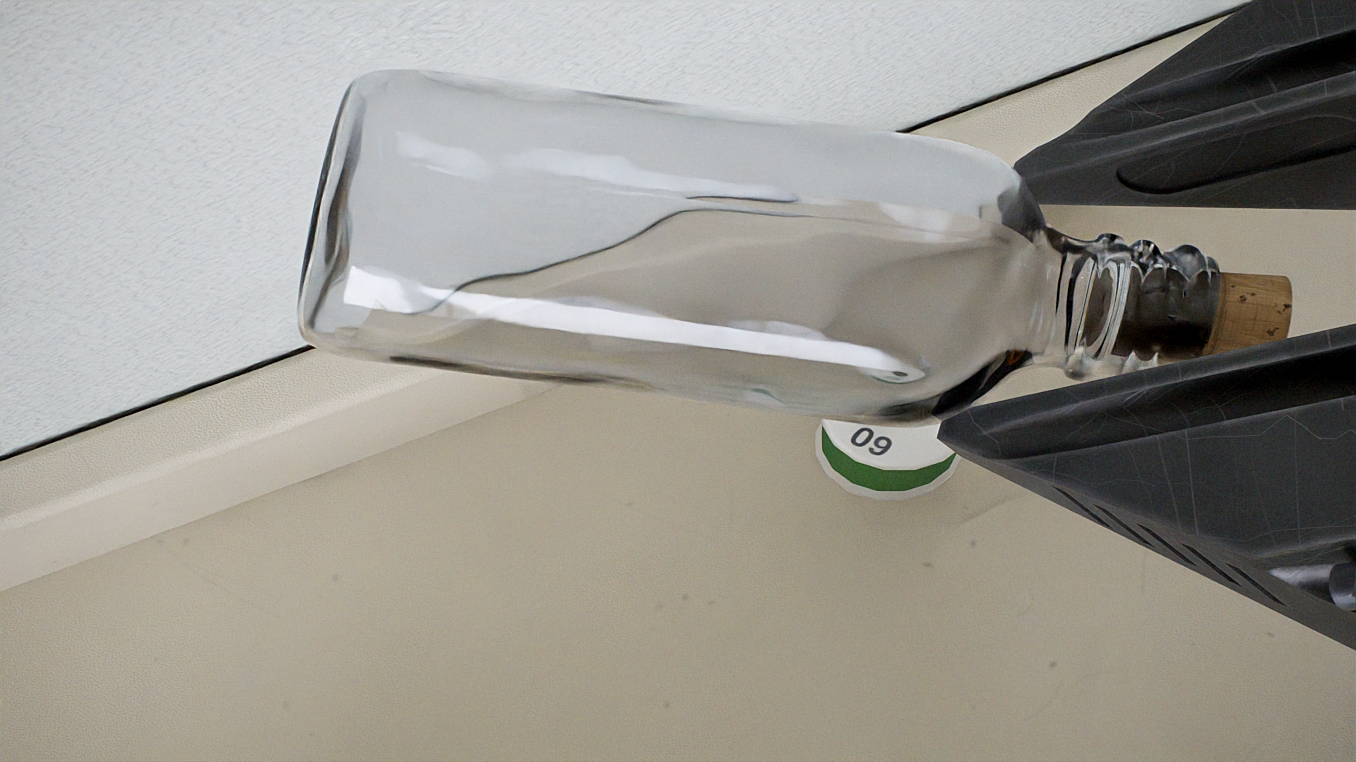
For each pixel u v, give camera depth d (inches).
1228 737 24.12
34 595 24.47
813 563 24.53
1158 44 23.71
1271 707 24.19
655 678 24.26
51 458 22.77
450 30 17.95
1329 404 12.69
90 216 18.68
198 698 24.23
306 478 24.59
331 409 22.92
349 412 23.10
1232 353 13.24
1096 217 25.36
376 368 22.96
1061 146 14.92
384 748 24.11
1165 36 23.93
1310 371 13.07
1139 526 13.29
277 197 19.62
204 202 19.20
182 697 24.23
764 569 24.51
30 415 22.17
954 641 24.34
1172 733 24.13
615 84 20.00
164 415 22.86
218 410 22.87
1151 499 13.01
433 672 24.28
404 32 17.71
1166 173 14.72
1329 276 25.21
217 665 24.30
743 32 19.98
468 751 24.10
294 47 17.29
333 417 23.06
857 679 24.26
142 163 18.14
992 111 23.54
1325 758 24.07
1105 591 24.46
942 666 24.28
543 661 24.30
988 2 21.36
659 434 24.84
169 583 24.49
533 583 24.48
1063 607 24.42
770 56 20.67
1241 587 13.32
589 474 24.74
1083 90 23.59
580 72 19.52
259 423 22.84
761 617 24.40
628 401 24.92
